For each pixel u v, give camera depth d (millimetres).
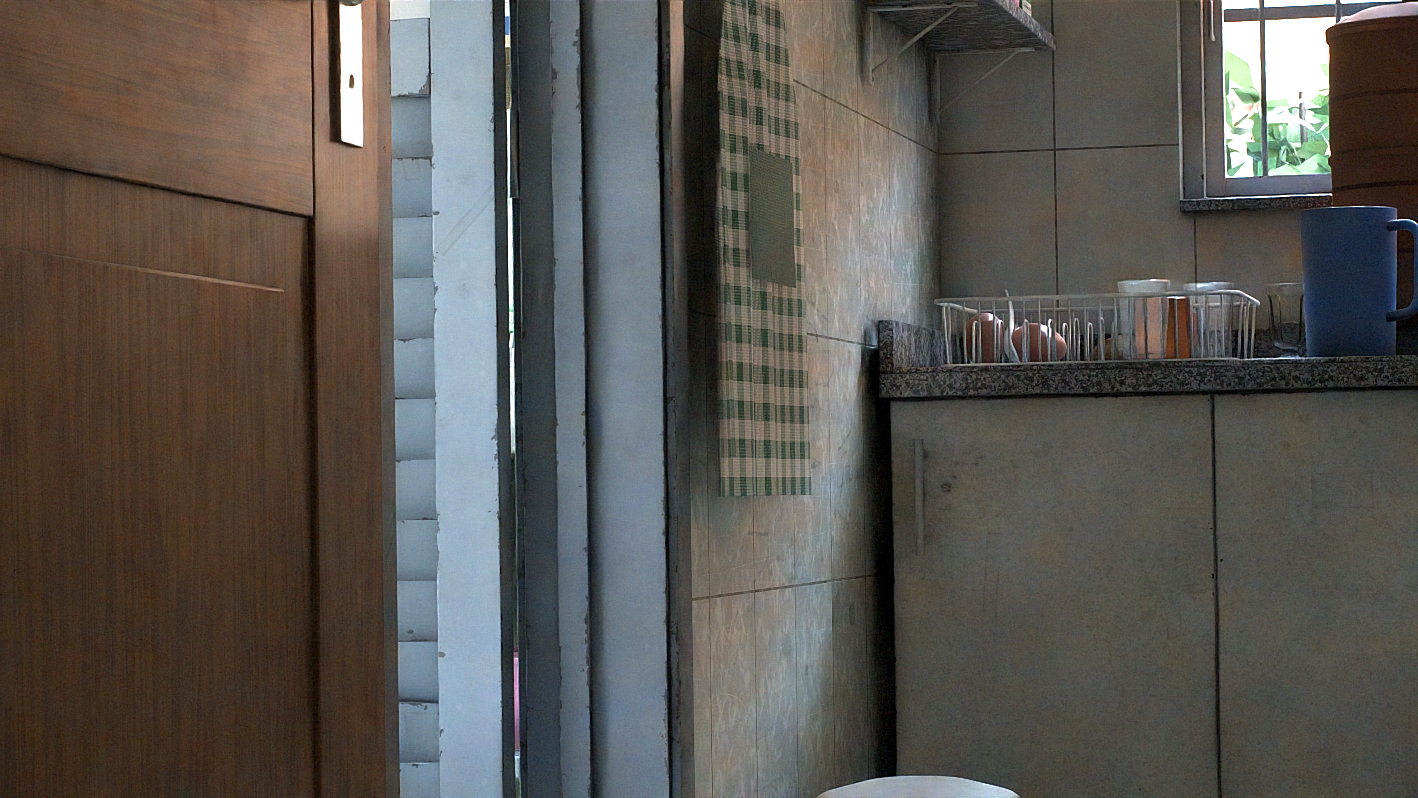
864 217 4369
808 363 4032
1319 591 4224
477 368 3400
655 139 3398
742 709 3679
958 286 4882
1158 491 4278
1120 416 4292
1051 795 4303
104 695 1742
